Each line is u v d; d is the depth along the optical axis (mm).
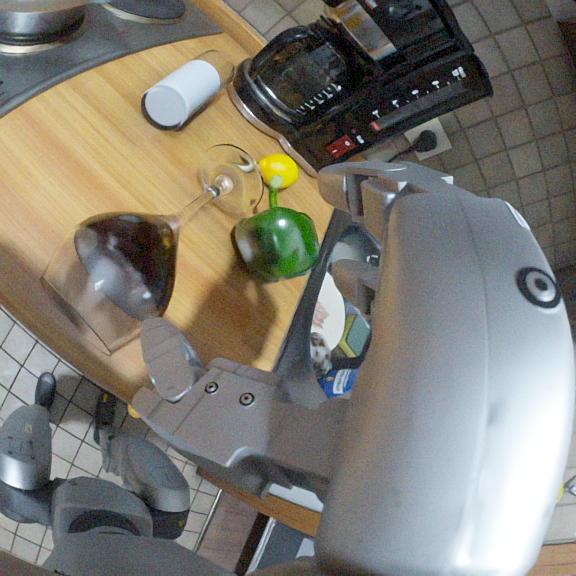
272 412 55
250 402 58
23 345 652
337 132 371
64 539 113
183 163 285
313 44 267
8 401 560
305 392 342
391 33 220
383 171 97
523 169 414
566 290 485
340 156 409
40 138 168
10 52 119
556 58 207
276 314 339
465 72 229
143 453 396
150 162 255
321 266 420
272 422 53
